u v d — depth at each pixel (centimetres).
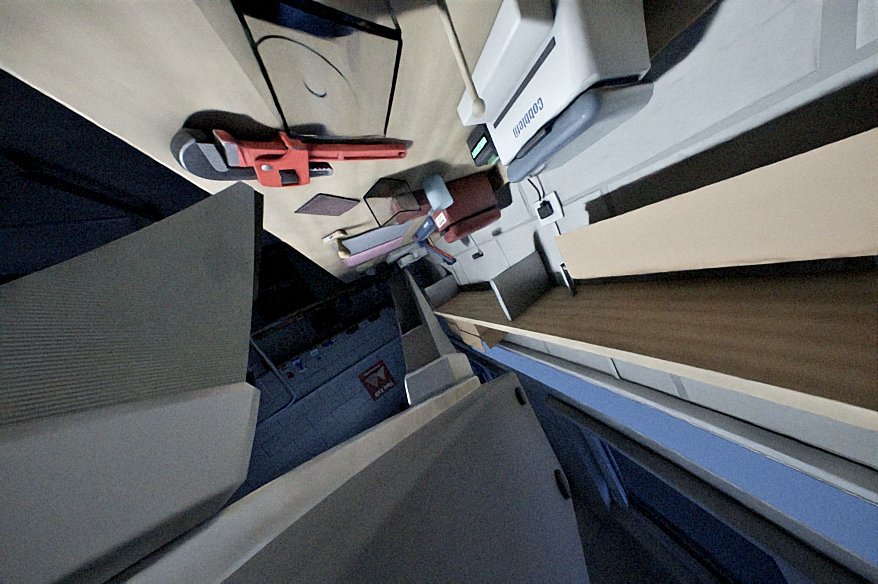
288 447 284.0
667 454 70.5
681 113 36.6
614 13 26.2
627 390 67.8
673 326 35.2
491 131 36.0
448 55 23.6
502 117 33.1
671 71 35.8
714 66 33.3
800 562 57.4
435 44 21.9
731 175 36.0
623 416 73.5
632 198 46.0
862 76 28.5
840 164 24.1
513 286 65.7
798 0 29.0
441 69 24.7
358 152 28.6
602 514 141.5
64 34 14.5
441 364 7.6
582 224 56.7
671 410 58.9
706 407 56.8
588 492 142.4
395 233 83.6
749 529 61.7
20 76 15.6
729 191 28.7
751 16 30.7
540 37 24.4
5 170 105.1
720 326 32.0
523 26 22.0
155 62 16.0
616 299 49.4
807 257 28.5
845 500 44.0
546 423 142.7
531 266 70.6
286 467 282.7
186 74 16.8
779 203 26.9
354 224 57.0
